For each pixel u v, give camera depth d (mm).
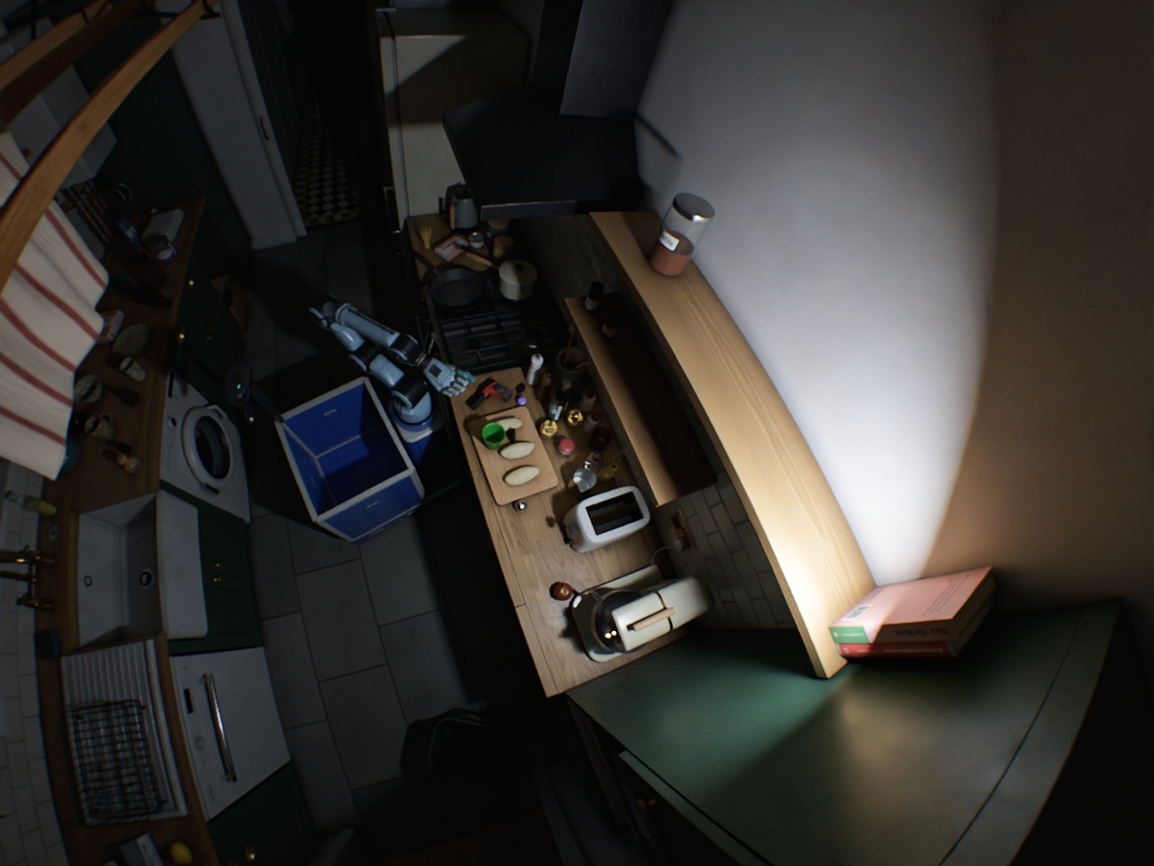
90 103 237
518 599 1304
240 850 851
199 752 928
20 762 558
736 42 616
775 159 657
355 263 2936
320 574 1961
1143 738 191
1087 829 143
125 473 1149
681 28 718
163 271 1561
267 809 1108
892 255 519
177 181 1683
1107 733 189
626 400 1148
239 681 1340
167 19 1197
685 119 828
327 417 1835
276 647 1740
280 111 2856
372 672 1807
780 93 587
